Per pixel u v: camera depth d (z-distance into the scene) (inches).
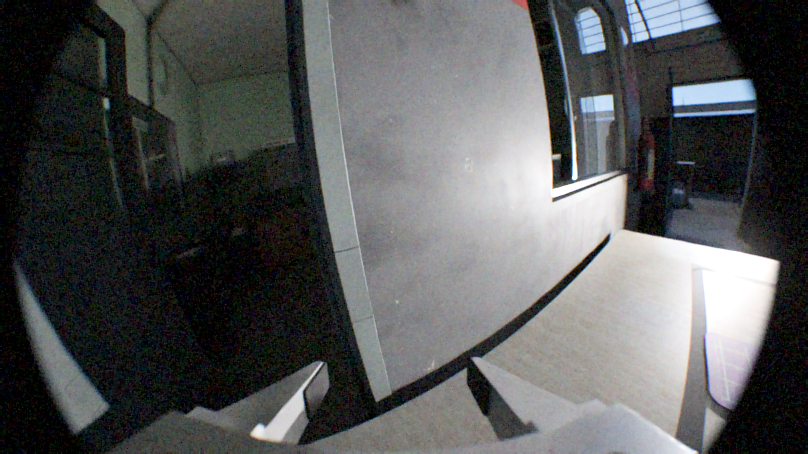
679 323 12.40
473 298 17.33
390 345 14.44
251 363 52.79
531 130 17.64
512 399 2.68
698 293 14.25
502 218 17.28
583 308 18.99
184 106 76.21
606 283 21.52
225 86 100.24
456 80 13.26
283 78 114.78
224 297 73.90
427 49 11.94
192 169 84.55
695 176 151.62
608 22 32.28
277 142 121.33
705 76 56.63
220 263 103.74
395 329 14.37
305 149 12.82
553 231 22.06
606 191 31.05
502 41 14.66
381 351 14.20
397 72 11.43
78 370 11.17
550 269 23.29
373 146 11.67
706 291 13.97
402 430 11.75
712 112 123.80
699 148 152.31
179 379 27.00
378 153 11.87
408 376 15.83
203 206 94.36
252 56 87.00
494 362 16.03
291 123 123.24
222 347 58.44
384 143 11.91
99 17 15.29
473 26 13.16
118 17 27.10
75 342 11.88
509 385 3.10
